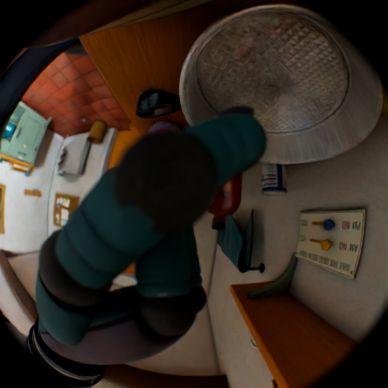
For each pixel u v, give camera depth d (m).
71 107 0.867
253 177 0.642
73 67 0.372
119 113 1.201
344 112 0.066
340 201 0.148
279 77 0.090
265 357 0.068
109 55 0.070
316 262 0.178
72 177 1.444
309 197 0.252
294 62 0.057
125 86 0.134
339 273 0.104
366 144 0.064
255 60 0.078
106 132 1.493
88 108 0.988
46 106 0.632
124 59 0.084
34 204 1.064
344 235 0.120
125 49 0.069
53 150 1.345
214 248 1.345
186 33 0.057
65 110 0.872
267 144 0.216
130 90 0.145
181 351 0.505
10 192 0.544
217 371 0.295
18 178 0.686
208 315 0.997
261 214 0.523
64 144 1.375
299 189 0.296
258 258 0.477
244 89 0.130
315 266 0.184
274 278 0.332
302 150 0.174
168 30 0.052
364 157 0.076
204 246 1.348
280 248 0.348
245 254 0.496
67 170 1.324
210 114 0.186
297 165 0.304
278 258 0.345
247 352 0.243
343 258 0.107
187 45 0.074
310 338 0.058
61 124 1.115
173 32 0.055
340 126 0.086
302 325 0.101
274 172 0.286
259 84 0.114
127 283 1.295
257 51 0.065
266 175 0.304
